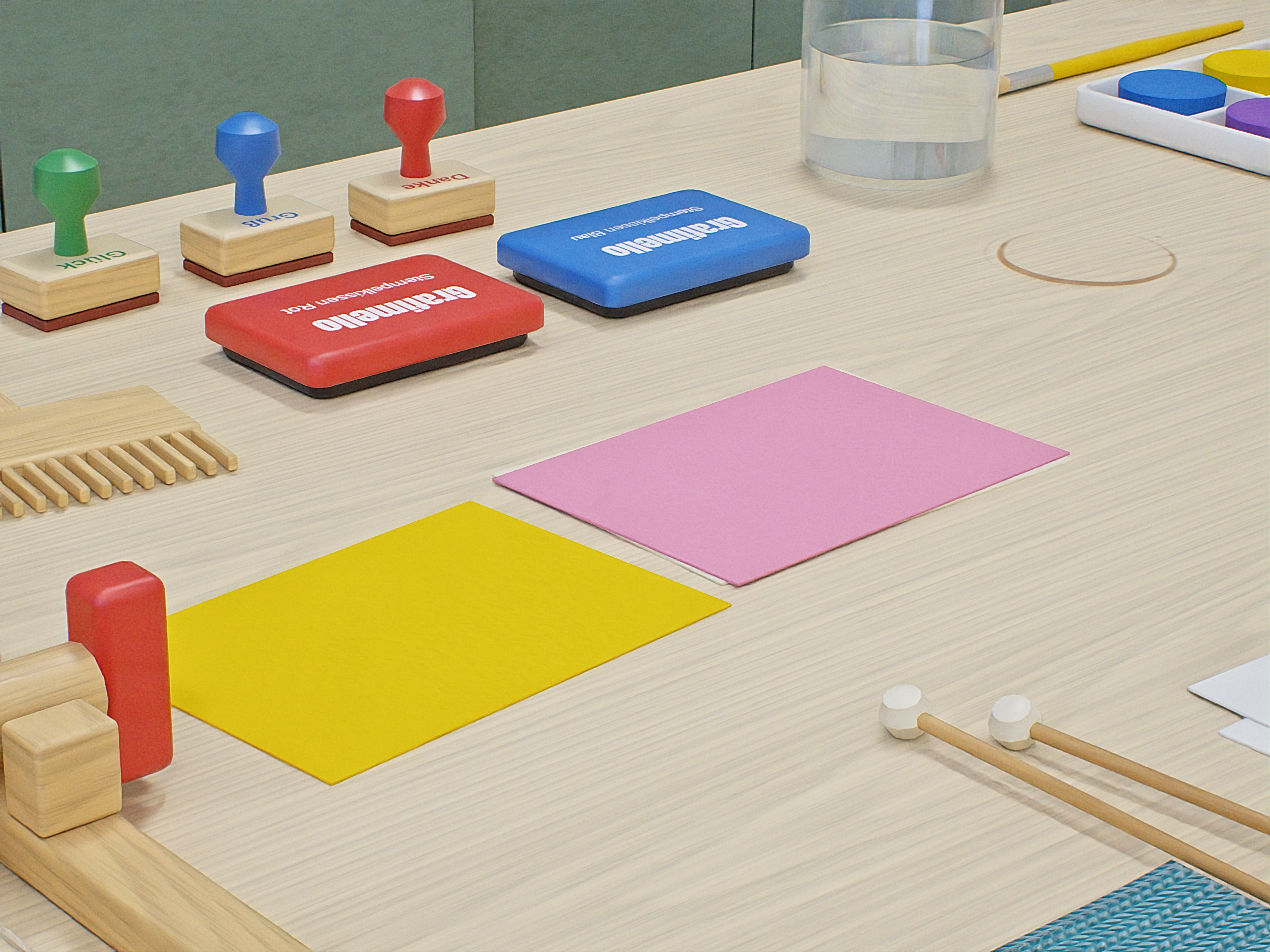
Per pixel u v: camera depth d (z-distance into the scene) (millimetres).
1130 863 720
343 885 707
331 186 1214
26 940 683
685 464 942
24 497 911
